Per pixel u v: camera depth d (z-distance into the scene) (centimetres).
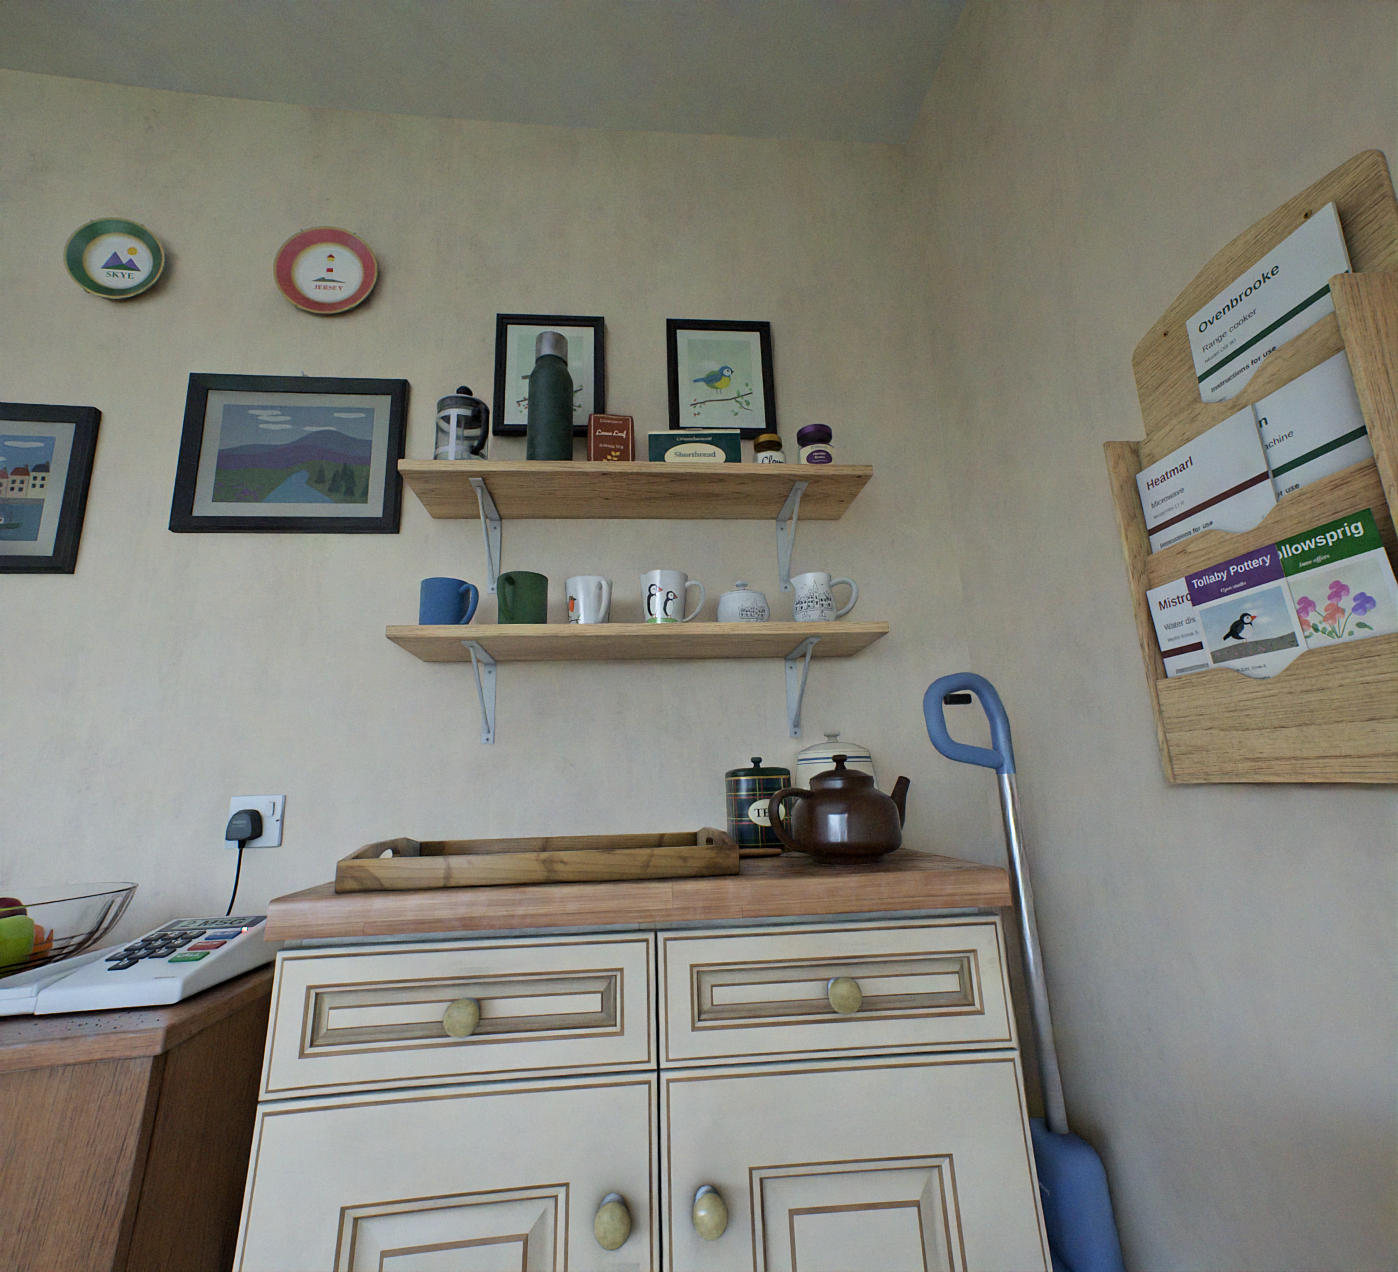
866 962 74.5
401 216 141.7
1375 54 61.9
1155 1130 86.2
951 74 135.5
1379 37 61.7
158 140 140.7
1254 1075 72.8
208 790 113.3
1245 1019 73.4
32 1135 64.4
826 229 149.7
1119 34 91.1
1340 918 63.8
